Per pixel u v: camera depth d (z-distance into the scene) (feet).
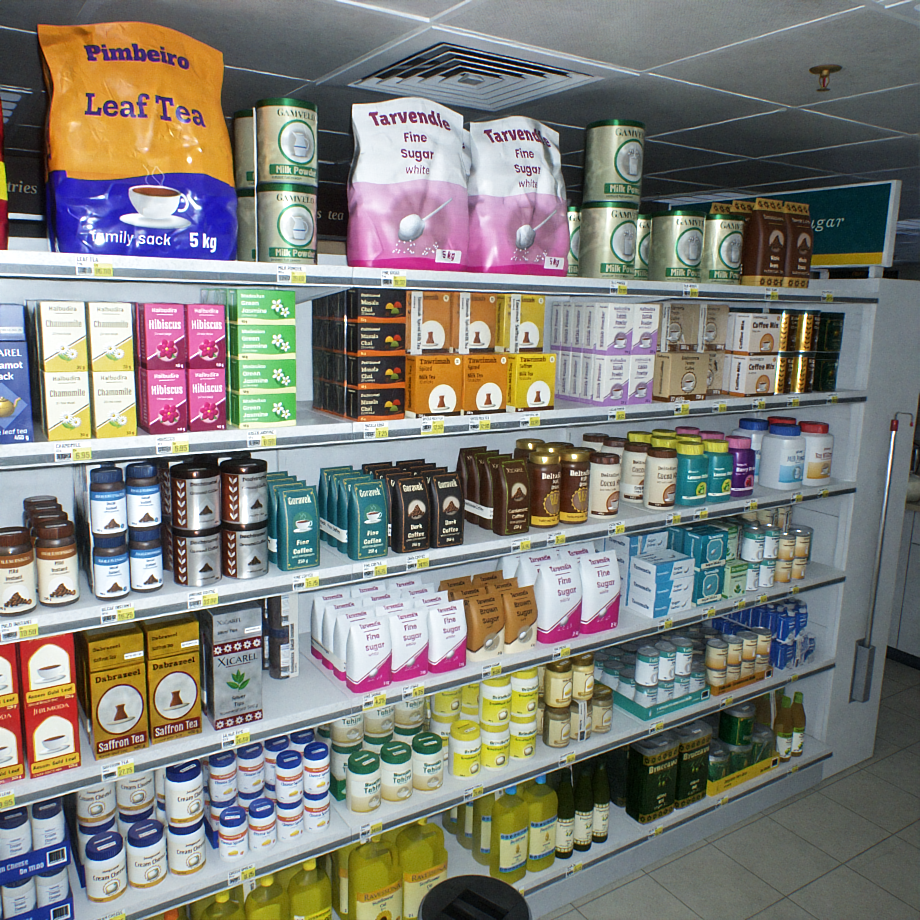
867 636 10.344
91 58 4.985
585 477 7.504
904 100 7.304
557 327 7.883
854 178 11.709
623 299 8.141
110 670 5.482
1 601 5.062
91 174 4.948
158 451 5.341
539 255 6.895
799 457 9.209
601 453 7.894
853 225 9.689
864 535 10.096
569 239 7.113
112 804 5.997
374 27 5.702
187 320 5.388
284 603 6.643
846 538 9.949
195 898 6.016
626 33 5.689
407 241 6.174
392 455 7.937
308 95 7.696
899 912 8.284
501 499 7.095
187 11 5.479
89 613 5.279
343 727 6.975
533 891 7.804
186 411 5.481
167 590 5.634
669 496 8.158
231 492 5.771
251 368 5.653
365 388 6.125
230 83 7.335
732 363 8.630
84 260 4.920
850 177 11.631
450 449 8.288
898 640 13.938
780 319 8.631
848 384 9.890
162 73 5.168
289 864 6.402
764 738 9.620
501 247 6.665
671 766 8.725
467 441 8.383
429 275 6.201
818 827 9.607
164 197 5.215
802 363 8.981
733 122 8.349
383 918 6.954
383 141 6.089
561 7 5.222
